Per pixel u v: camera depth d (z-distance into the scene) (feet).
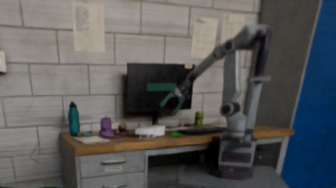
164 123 6.451
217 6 5.861
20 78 5.027
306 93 5.738
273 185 3.702
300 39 5.450
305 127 6.109
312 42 5.299
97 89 5.600
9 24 4.666
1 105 5.079
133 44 5.526
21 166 5.625
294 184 6.718
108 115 5.888
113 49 5.424
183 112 6.525
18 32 4.754
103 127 4.750
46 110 5.396
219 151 4.019
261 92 6.527
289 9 5.583
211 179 4.064
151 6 5.381
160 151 4.374
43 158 5.727
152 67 5.303
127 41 5.463
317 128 6.264
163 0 5.420
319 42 5.360
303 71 5.487
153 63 5.283
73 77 5.349
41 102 5.308
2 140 5.310
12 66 4.911
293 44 5.603
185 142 4.367
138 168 4.288
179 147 4.477
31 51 4.931
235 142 3.847
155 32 5.595
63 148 5.172
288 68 5.781
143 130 4.418
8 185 5.674
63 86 5.344
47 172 5.870
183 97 4.581
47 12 4.798
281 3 5.731
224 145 3.925
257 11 6.242
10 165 5.539
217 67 6.431
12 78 4.981
